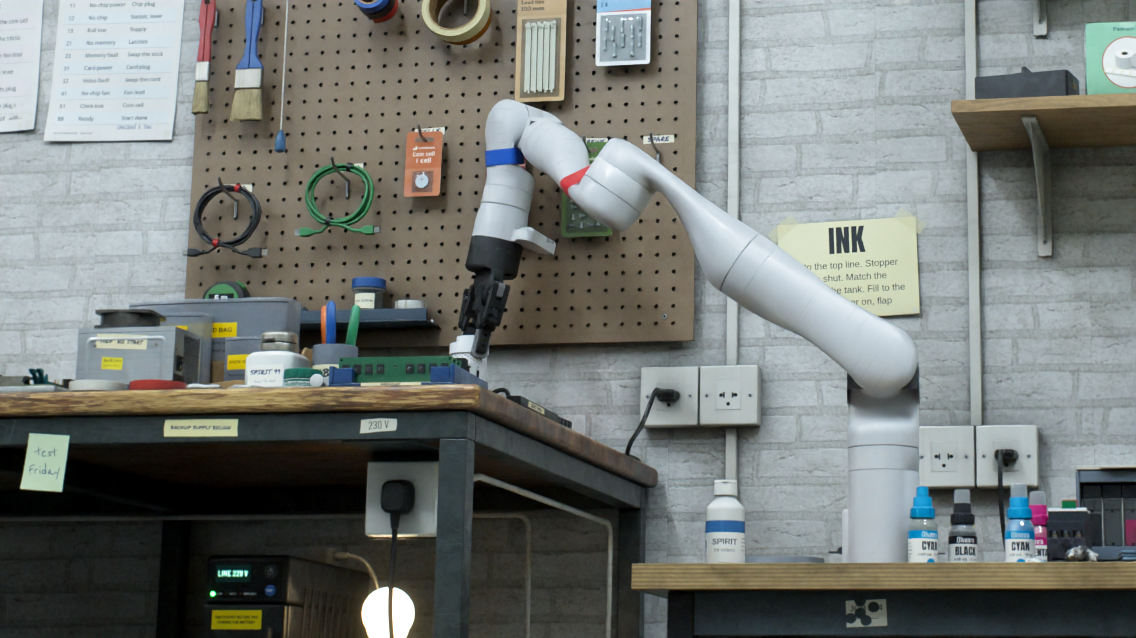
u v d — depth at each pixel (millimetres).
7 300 4133
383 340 3959
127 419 3090
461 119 4018
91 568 3995
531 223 3953
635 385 3880
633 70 3977
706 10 3998
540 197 3960
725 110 3953
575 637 3808
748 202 3911
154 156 4139
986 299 3798
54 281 4124
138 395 3084
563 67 3977
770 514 3791
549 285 3923
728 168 3920
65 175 4164
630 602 3747
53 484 3088
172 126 4139
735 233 3536
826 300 3500
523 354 3929
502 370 3930
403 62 4062
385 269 3986
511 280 3938
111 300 4095
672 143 3936
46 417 3114
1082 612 3056
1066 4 3879
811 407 3815
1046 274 3788
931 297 3816
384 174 4024
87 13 4224
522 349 3931
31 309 4121
